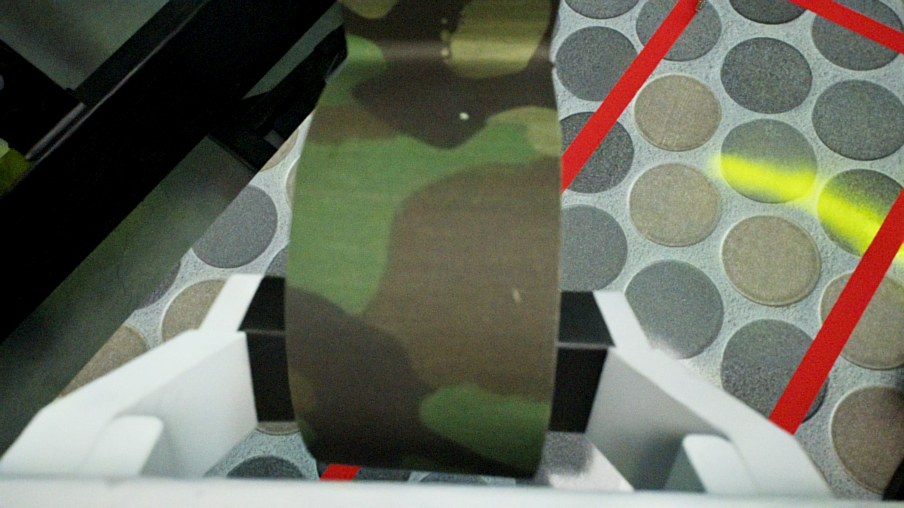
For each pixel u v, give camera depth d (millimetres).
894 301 425
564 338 84
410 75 85
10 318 881
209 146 1419
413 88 81
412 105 77
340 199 69
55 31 1545
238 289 89
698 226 450
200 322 451
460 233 67
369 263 67
